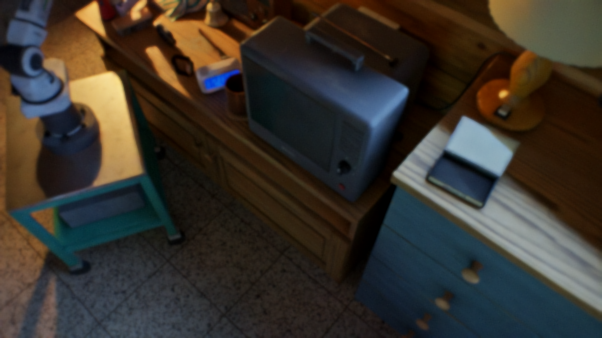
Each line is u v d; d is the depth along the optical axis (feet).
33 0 3.437
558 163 2.734
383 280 3.933
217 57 4.571
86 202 4.519
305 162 3.631
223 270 5.213
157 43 4.691
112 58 5.399
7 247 5.375
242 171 4.680
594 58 2.107
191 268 5.227
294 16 4.703
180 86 4.341
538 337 2.835
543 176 2.681
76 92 4.594
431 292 3.448
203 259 5.289
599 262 2.375
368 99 2.851
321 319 4.898
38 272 5.199
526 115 2.844
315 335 4.803
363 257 5.304
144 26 4.818
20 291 5.073
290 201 4.307
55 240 4.504
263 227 5.525
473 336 3.449
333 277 4.911
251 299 5.022
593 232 2.474
